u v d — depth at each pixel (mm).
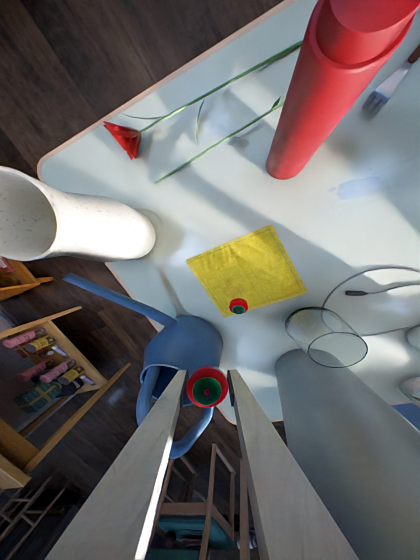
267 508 60
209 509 1185
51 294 1251
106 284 1175
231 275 308
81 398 1578
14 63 844
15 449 705
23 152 968
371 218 258
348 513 126
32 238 187
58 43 802
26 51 824
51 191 139
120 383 1461
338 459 156
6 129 941
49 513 2062
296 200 262
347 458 154
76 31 781
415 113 217
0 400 990
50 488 2196
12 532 2005
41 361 1142
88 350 1383
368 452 153
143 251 270
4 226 169
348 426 178
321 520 57
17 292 1085
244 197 268
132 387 1460
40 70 841
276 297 312
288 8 201
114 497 62
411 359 322
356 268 283
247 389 125
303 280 298
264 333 339
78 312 1275
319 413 202
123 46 780
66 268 1170
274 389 380
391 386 345
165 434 88
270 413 403
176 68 784
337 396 215
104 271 1146
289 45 211
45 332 1046
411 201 246
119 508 59
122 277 335
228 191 268
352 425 178
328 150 238
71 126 902
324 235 272
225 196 271
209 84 230
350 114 224
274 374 367
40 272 1203
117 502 61
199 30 737
